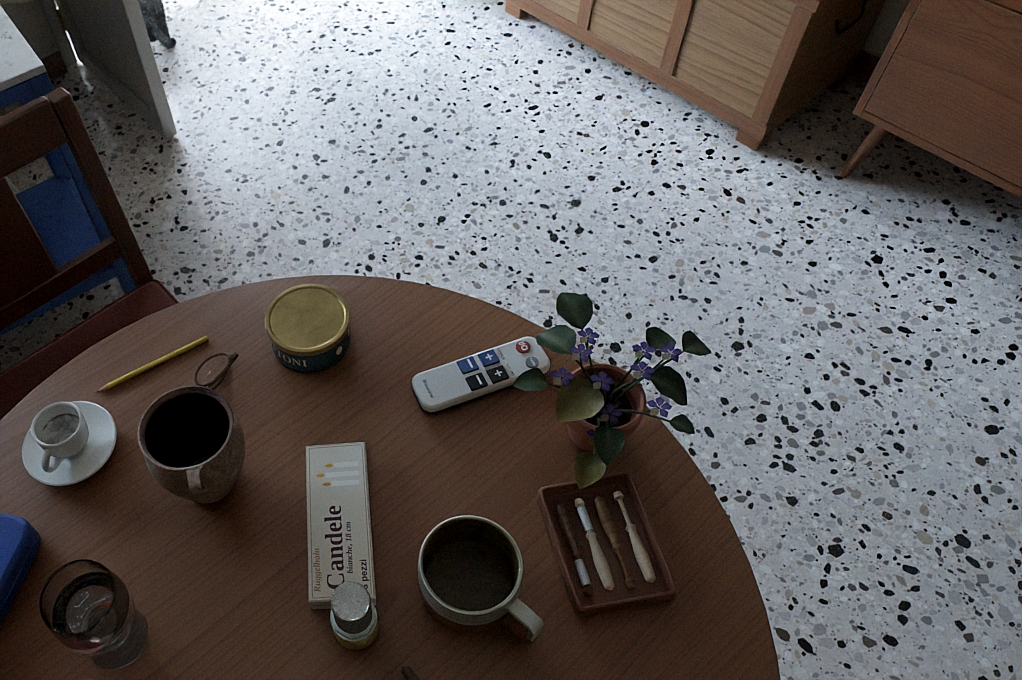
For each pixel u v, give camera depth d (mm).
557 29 2656
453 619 839
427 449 1001
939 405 1793
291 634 889
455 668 854
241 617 904
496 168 2322
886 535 1644
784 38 2011
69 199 2080
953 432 1755
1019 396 1789
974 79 1784
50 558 963
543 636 865
